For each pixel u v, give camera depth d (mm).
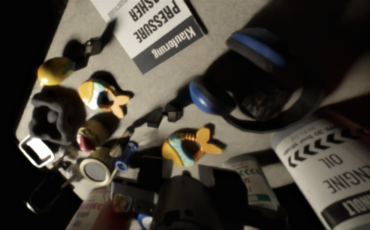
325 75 210
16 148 2236
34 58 1454
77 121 417
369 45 187
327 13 189
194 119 299
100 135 361
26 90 1671
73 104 385
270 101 203
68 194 1084
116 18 273
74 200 1080
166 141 318
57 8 1173
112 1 264
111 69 322
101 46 304
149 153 371
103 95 354
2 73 1711
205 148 301
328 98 218
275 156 273
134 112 342
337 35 193
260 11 209
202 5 229
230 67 246
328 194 157
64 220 2609
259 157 283
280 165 276
